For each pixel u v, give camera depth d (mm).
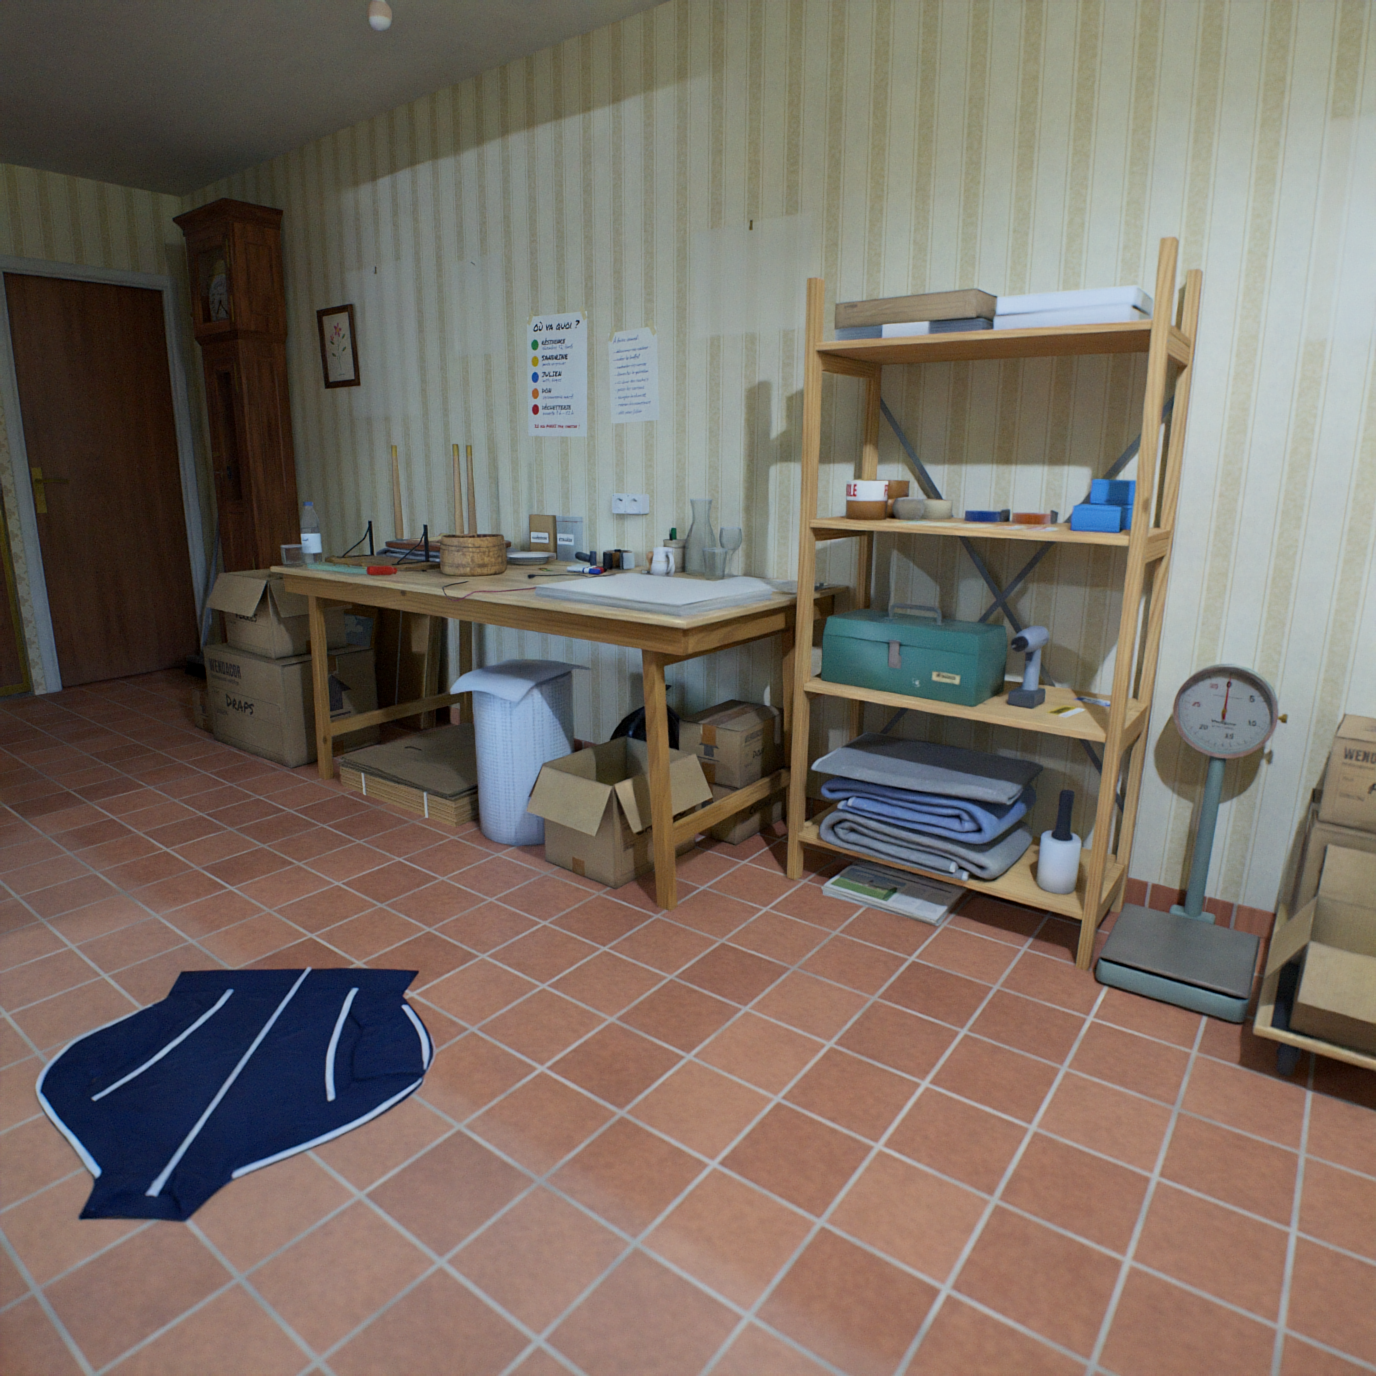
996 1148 1482
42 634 4340
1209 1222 1318
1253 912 2139
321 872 2490
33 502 4256
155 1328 1138
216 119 3501
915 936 2170
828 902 2341
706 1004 1894
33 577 4271
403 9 2660
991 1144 1491
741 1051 1740
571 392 3158
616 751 2733
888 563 2562
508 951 2096
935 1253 1277
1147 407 1725
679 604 2057
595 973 2008
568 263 3058
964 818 2127
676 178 2736
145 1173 1382
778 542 2768
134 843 2659
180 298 4622
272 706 3324
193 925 2189
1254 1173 1411
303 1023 1795
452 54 2978
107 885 2388
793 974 2007
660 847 2264
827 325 2533
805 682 2337
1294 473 1931
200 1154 1439
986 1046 1751
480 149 3204
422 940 2140
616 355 3007
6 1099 1558
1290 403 1910
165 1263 1239
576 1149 1482
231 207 3783
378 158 3547
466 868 2526
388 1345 1130
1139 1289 1208
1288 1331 1134
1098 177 2048
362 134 3580
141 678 4719
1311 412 1890
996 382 2284
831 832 2367
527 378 3276
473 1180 1412
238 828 2782
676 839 2303
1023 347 2009
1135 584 1800
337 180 3730
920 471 2419
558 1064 1698
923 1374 1096
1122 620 1829
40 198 4041
